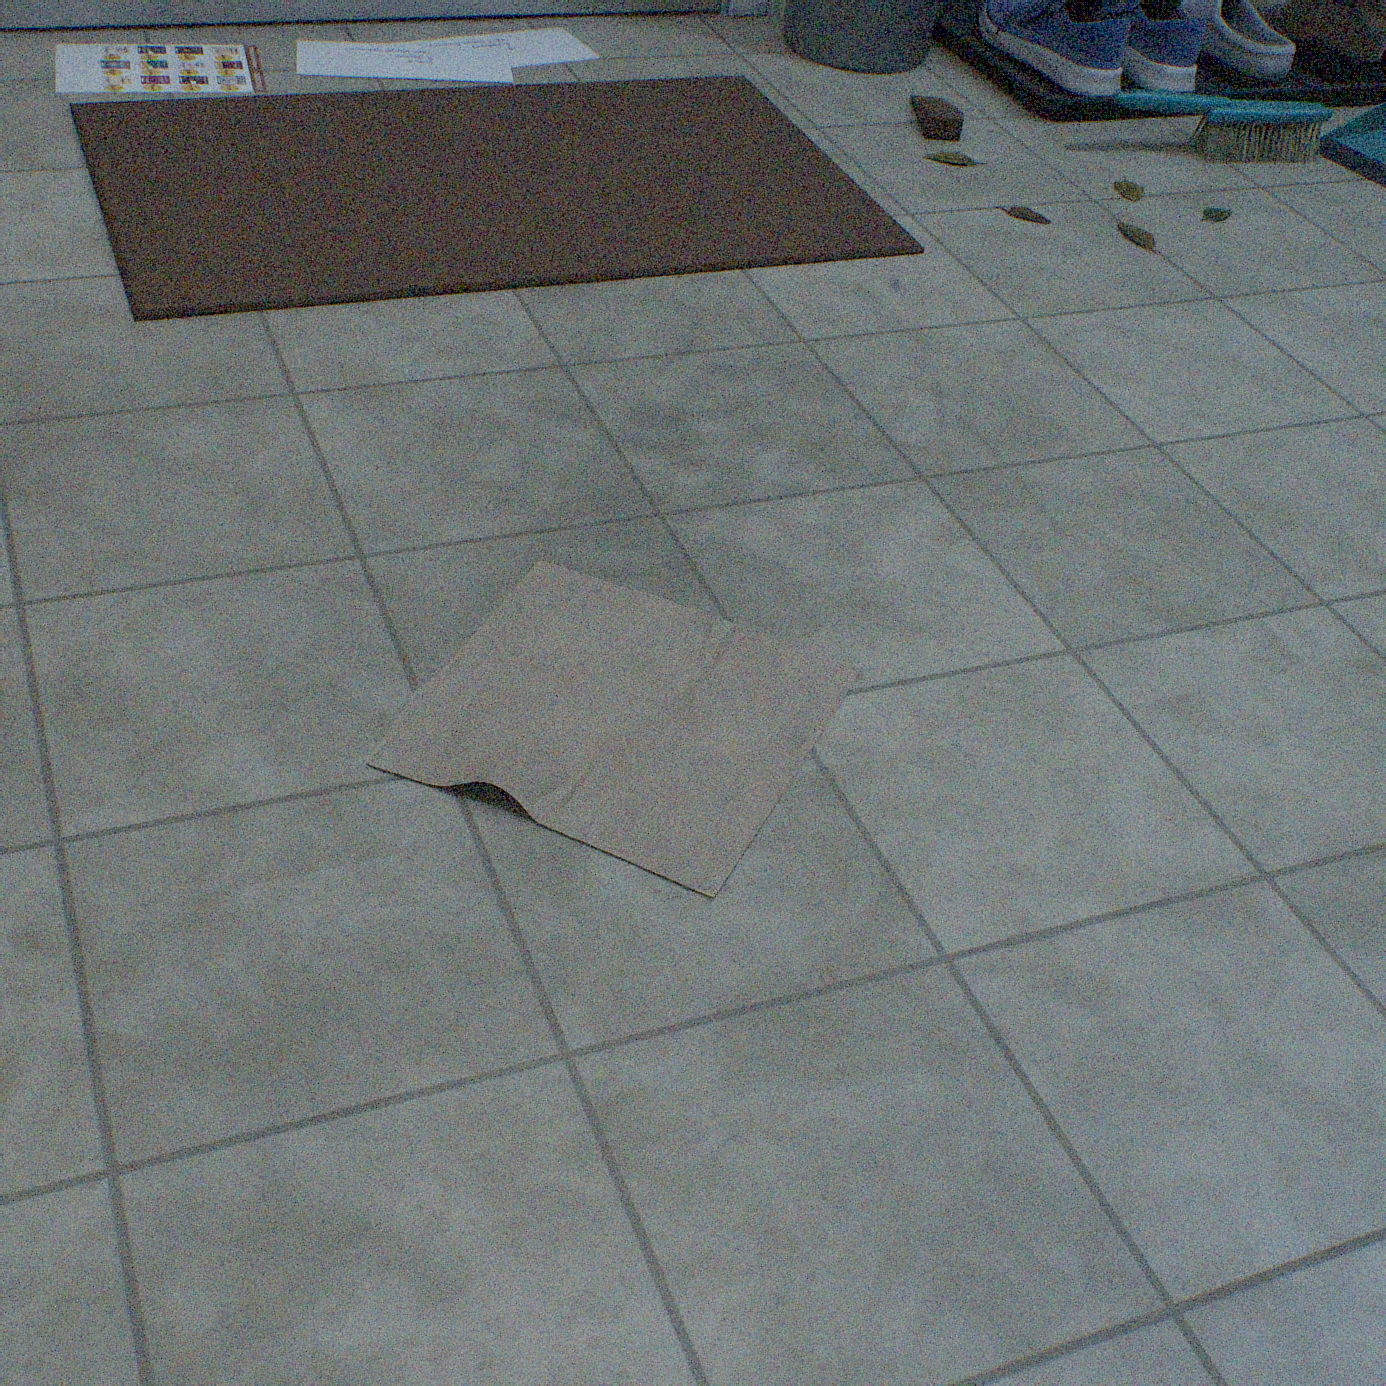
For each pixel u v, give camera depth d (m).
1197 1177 0.849
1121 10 2.087
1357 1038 0.931
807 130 1.866
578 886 0.957
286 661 1.080
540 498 1.254
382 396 1.341
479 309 1.468
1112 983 0.943
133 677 1.053
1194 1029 0.924
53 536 1.155
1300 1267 0.815
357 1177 0.798
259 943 0.900
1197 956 0.966
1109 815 1.050
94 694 1.037
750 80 1.966
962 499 1.315
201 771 0.995
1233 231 1.776
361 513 1.214
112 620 1.093
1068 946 0.961
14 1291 0.737
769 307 1.530
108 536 1.162
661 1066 0.866
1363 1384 0.771
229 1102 0.822
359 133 1.715
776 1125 0.846
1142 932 0.976
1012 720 1.112
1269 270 1.709
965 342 1.518
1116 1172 0.846
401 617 1.127
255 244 1.504
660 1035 0.882
